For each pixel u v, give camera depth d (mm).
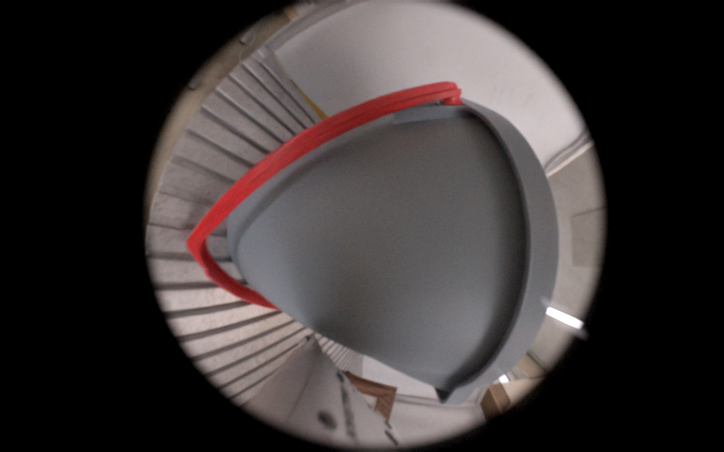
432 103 83
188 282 75
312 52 128
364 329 56
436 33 93
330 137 61
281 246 72
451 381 52
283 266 72
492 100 180
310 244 64
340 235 58
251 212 94
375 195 56
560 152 202
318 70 162
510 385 566
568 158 178
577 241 664
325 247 60
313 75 171
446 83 58
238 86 99
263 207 87
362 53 137
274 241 76
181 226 75
